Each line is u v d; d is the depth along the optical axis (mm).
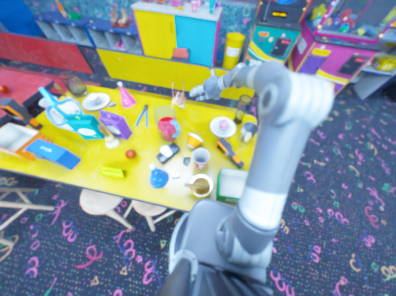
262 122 289
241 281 425
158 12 2050
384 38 1784
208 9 2168
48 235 1172
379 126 2172
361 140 1986
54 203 1306
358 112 2330
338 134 2023
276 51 2071
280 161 271
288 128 251
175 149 831
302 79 235
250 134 841
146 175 760
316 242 1264
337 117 2227
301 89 228
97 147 836
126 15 2510
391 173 1715
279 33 1900
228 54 2452
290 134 253
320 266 1171
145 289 1032
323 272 1150
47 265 1070
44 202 1306
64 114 752
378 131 2109
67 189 1381
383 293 1102
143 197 696
